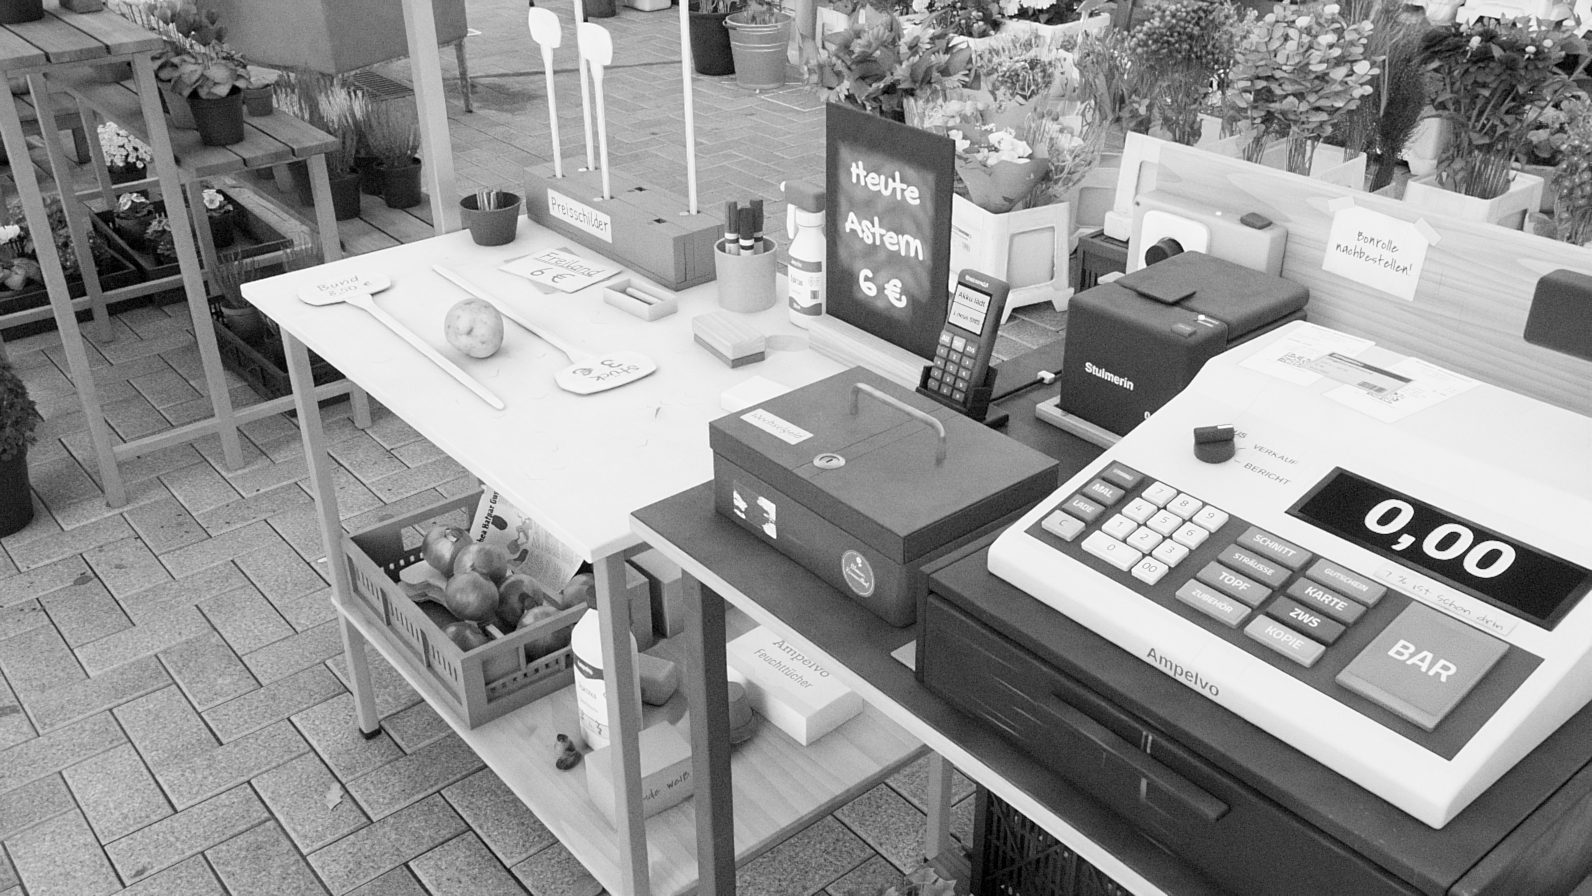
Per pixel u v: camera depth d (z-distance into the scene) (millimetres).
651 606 2156
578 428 1612
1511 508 934
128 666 2556
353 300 1930
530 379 1725
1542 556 898
